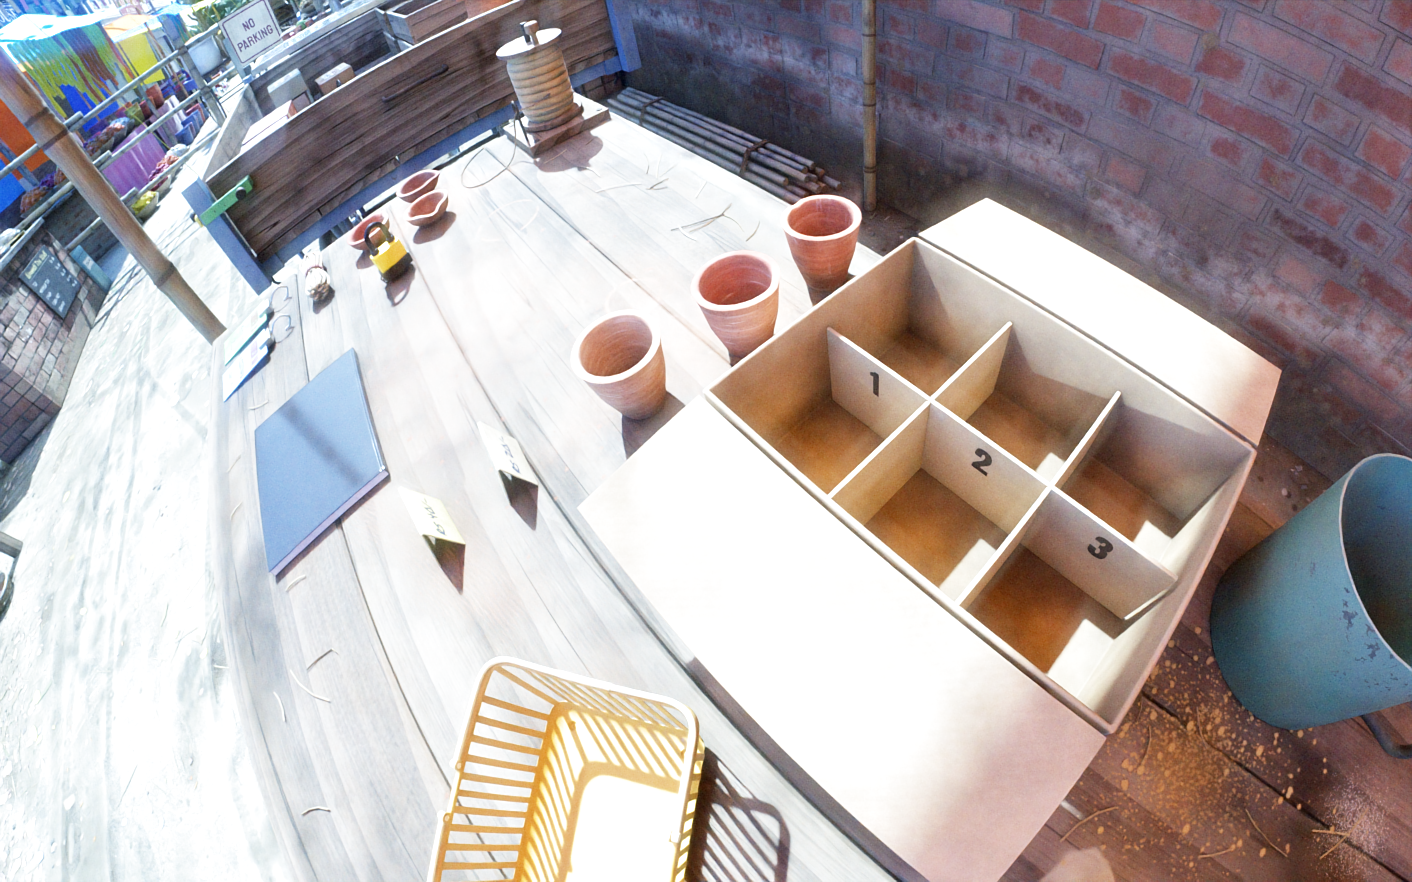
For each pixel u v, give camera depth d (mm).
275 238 699
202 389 1416
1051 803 211
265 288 703
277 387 469
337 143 722
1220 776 295
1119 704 240
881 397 405
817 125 1935
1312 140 890
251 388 467
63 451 1137
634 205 646
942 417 364
